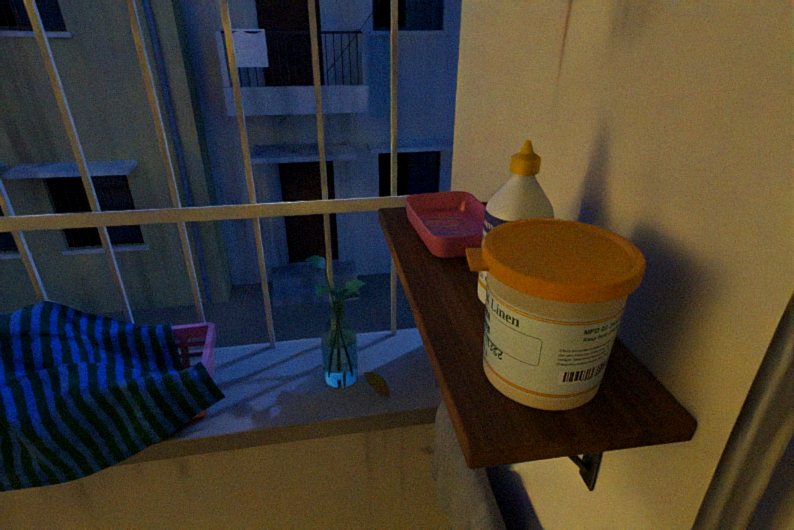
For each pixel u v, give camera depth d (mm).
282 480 972
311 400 896
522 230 366
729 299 312
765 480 267
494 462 329
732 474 273
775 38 272
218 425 845
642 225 387
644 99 375
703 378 339
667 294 366
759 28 281
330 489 1007
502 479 755
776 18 271
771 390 245
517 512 704
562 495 561
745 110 292
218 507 976
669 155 353
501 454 327
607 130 423
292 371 964
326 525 1055
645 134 376
